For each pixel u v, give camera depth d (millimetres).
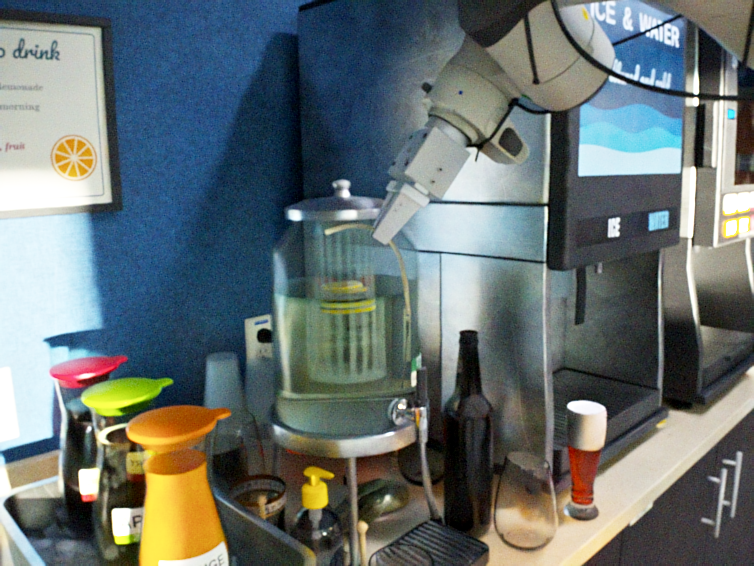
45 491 833
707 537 1362
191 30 1126
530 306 926
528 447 962
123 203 1077
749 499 1592
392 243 731
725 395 1405
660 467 1078
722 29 479
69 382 759
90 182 1026
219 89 1178
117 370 1101
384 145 1092
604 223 946
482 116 687
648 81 1001
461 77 684
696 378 1284
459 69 687
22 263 974
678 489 1177
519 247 926
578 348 1327
